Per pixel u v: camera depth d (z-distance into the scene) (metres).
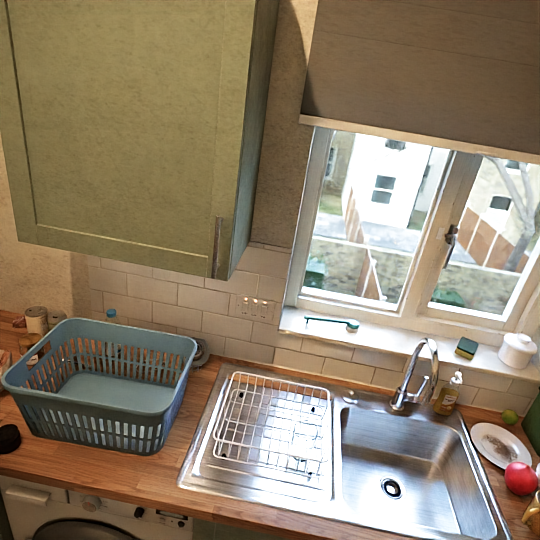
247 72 0.798
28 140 0.925
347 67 1.038
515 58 0.985
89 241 1.014
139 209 0.967
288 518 0.988
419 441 1.397
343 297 1.598
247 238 1.231
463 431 1.347
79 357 1.298
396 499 1.262
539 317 1.452
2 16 0.809
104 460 1.053
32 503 1.081
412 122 1.076
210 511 0.974
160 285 1.417
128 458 1.069
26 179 0.960
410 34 0.991
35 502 1.077
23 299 1.533
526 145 1.066
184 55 0.806
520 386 1.416
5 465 0.999
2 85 0.869
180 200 0.944
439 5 0.959
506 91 1.017
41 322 1.414
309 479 1.100
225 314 1.437
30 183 0.966
